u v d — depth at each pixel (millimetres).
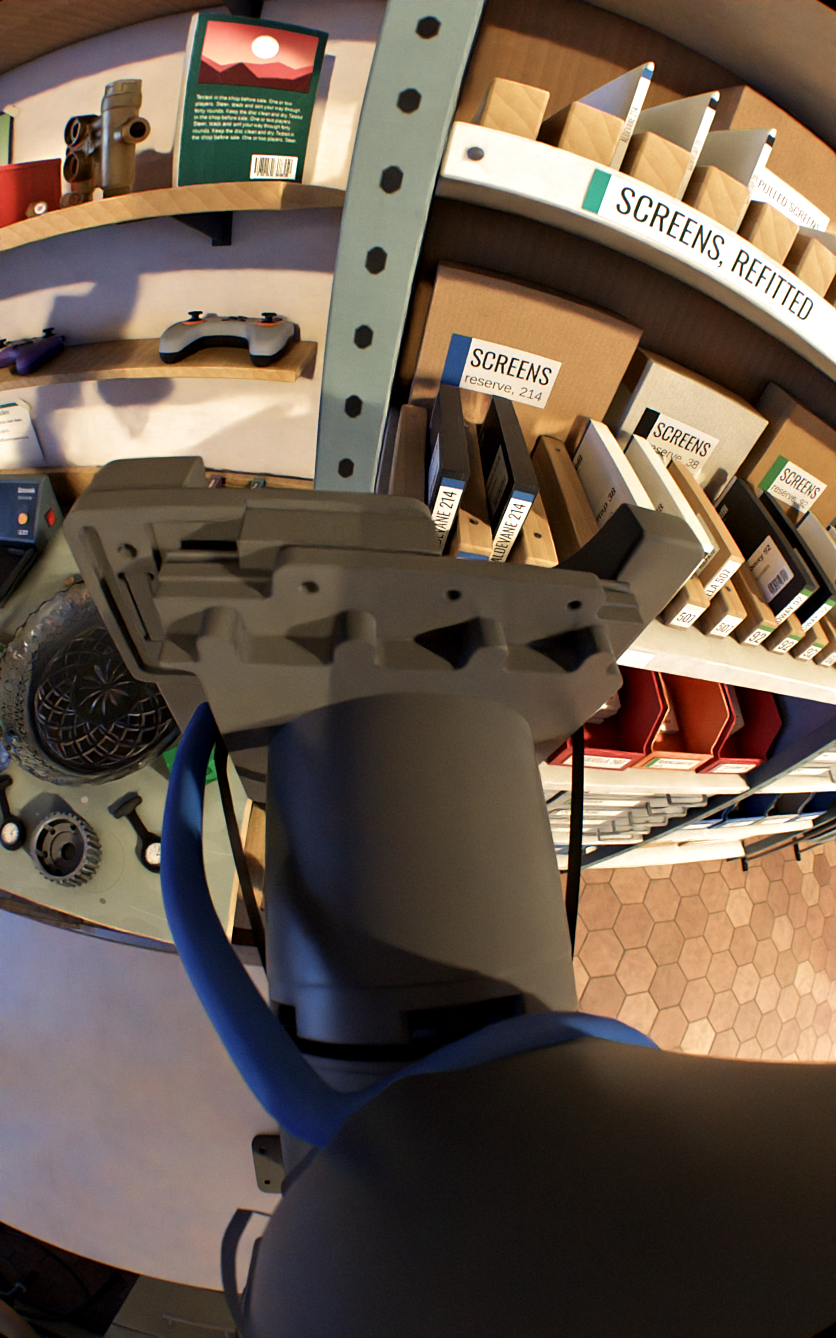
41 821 356
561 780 643
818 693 417
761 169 91
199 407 553
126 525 61
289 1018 62
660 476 374
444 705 76
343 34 147
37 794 394
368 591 63
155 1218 179
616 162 116
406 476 367
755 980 1173
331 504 66
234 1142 263
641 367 409
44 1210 131
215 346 420
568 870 89
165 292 404
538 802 77
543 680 77
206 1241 176
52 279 345
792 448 431
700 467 487
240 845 91
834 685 415
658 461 395
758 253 112
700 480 504
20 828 362
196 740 90
